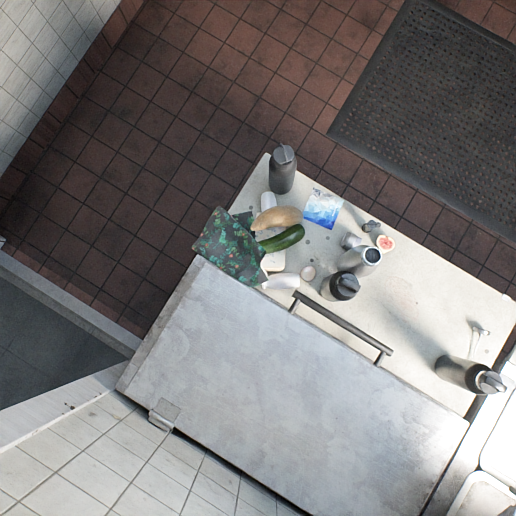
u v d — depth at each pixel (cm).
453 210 219.7
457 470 121.5
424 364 124.2
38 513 62.2
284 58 227.0
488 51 226.6
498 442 122.2
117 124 223.6
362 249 103.0
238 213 127.9
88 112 224.1
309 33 228.3
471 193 219.6
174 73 226.2
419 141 222.0
